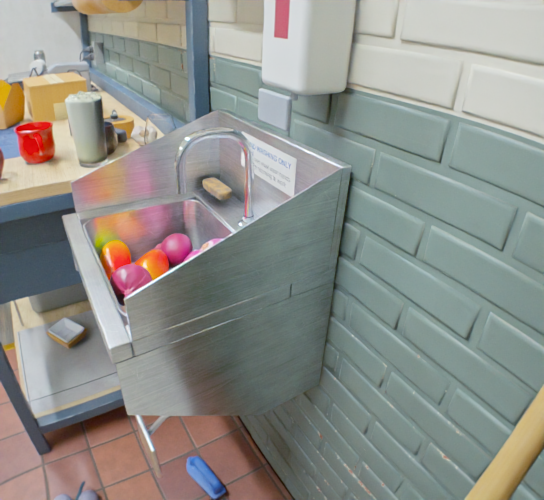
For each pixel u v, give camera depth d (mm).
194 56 920
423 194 512
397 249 577
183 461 1222
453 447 553
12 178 887
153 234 907
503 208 423
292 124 727
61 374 1322
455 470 557
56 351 1412
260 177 811
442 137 470
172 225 924
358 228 638
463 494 550
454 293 507
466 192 458
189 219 936
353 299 691
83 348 1436
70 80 1336
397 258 577
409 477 655
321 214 612
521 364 438
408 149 517
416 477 639
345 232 663
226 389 675
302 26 497
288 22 517
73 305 1643
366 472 766
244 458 1245
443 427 565
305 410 935
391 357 636
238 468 1213
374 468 740
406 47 486
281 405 1049
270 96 575
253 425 1269
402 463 665
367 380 709
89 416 1220
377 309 636
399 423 653
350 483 831
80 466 1165
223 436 1312
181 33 1063
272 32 552
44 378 1298
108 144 1022
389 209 569
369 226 609
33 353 1392
